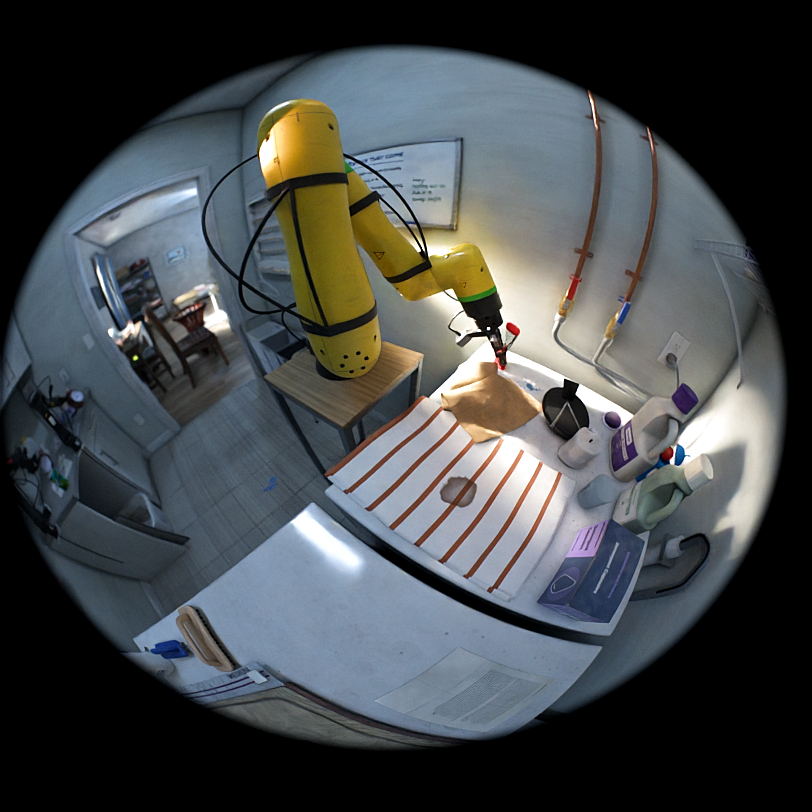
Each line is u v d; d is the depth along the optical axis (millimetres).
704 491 173
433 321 864
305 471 1389
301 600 230
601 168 157
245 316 1615
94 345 646
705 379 263
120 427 1008
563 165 229
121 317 2108
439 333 885
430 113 248
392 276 483
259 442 1531
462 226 543
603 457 404
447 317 813
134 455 1029
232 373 2114
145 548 577
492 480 388
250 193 897
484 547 298
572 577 198
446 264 447
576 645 113
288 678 103
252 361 1899
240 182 837
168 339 1500
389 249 418
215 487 1234
